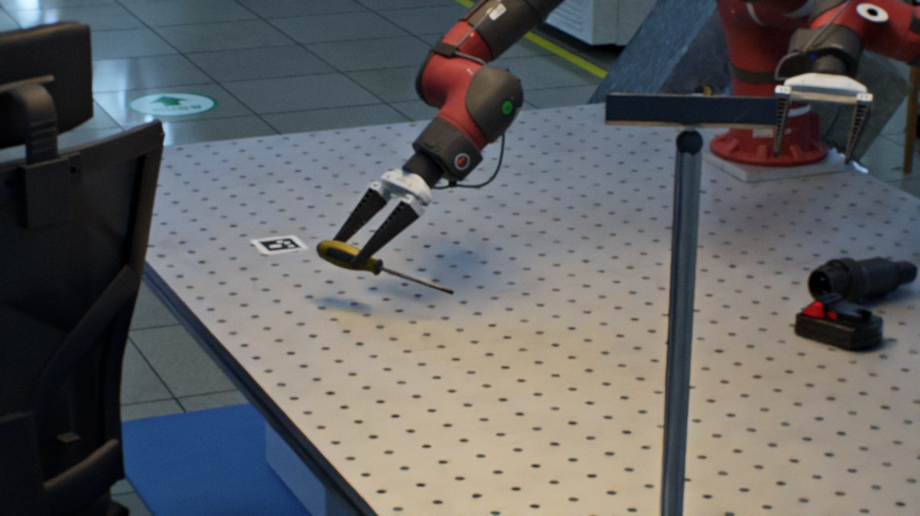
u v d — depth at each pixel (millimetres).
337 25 8294
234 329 3108
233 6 8581
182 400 4807
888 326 3160
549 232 3546
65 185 2873
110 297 3096
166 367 4989
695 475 2661
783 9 3535
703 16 5020
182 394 4839
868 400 2895
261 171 3845
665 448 2325
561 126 4155
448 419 2813
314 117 7043
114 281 3103
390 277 3327
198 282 3293
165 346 5113
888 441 2768
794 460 2713
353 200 3693
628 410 2850
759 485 2637
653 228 3574
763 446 2747
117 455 3215
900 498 2608
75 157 2897
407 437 2757
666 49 5151
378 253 3433
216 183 3773
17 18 8328
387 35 8150
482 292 3270
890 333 3133
